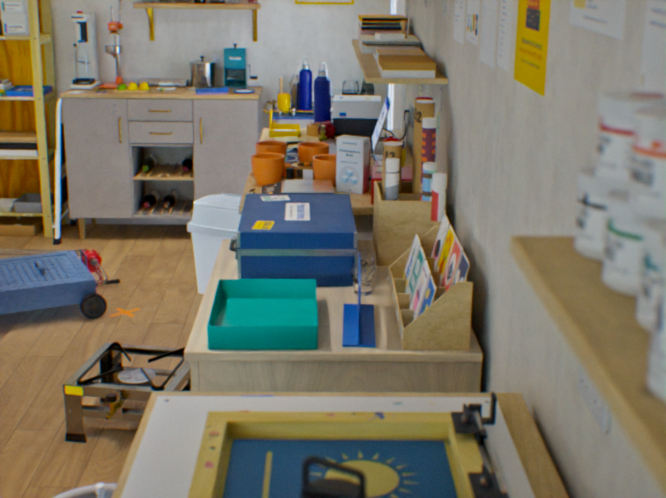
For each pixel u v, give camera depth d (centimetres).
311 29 608.4
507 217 213.7
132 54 611.3
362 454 159.7
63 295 470.2
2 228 609.4
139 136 581.9
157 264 559.5
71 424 355.3
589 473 148.2
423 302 240.7
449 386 235.9
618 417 65.2
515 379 203.9
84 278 476.5
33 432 363.1
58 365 421.9
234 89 598.7
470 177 266.1
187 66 613.9
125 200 592.9
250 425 164.6
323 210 295.5
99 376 355.6
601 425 139.0
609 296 83.9
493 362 229.5
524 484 152.0
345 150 339.6
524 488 150.8
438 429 165.3
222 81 616.8
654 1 120.7
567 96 162.8
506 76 215.9
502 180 219.8
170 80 602.6
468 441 158.2
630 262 83.3
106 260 565.6
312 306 260.8
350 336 240.1
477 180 254.3
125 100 575.7
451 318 231.5
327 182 340.7
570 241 99.9
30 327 464.0
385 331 245.2
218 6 584.3
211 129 581.3
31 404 385.4
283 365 233.7
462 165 281.0
